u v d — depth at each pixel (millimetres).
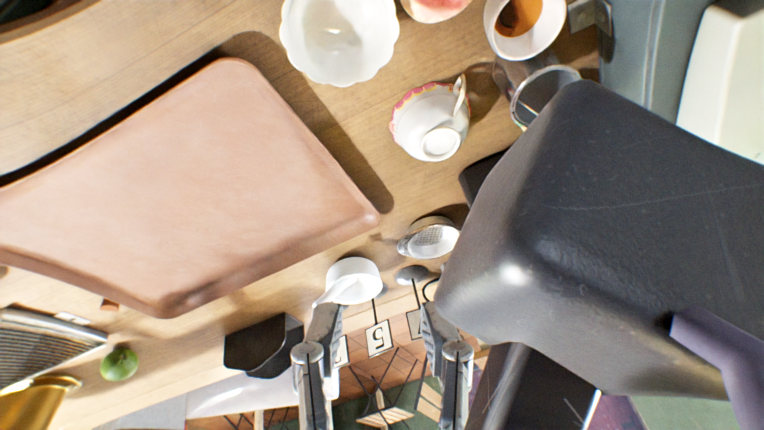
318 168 546
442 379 156
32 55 389
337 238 654
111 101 430
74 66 399
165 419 2265
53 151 464
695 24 355
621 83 458
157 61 407
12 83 406
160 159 493
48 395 854
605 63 477
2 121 433
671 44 365
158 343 842
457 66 470
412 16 384
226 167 519
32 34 377
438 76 476
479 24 436
